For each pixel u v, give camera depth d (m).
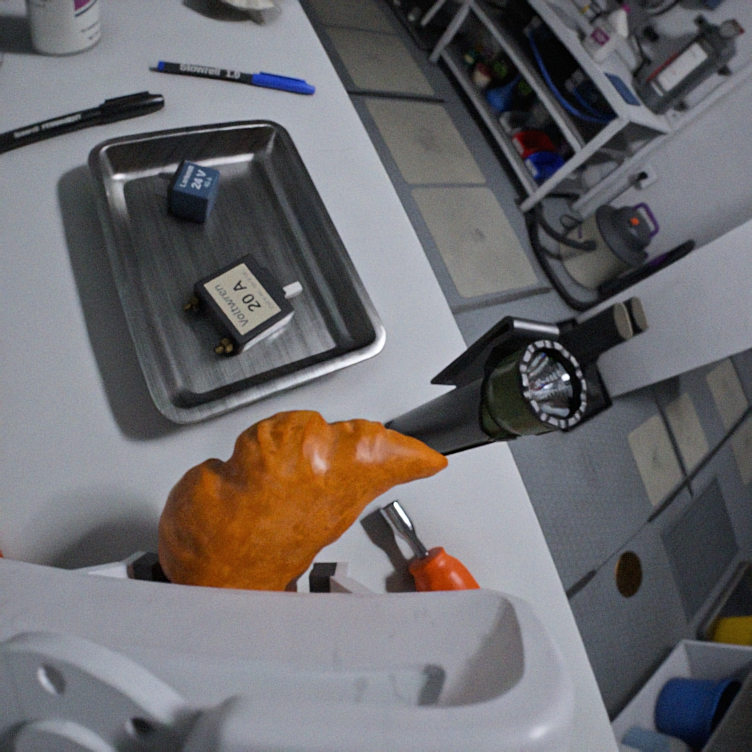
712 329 1.241
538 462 1.445
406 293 0.342
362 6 1.954
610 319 1.295
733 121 1.298
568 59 1.552
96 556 0.203
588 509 1.478
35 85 0.261
